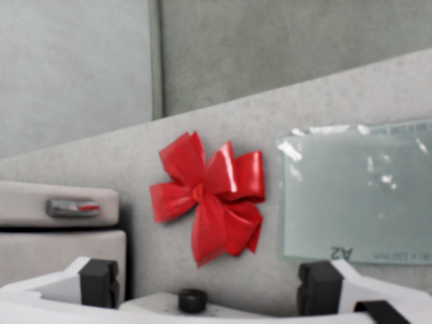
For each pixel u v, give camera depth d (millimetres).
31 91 1059
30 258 234
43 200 250
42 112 1072
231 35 1231
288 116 211
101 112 1241
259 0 1134
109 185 371
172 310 209
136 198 330
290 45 1008
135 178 337
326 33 896
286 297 185
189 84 1384
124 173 353
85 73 1226
